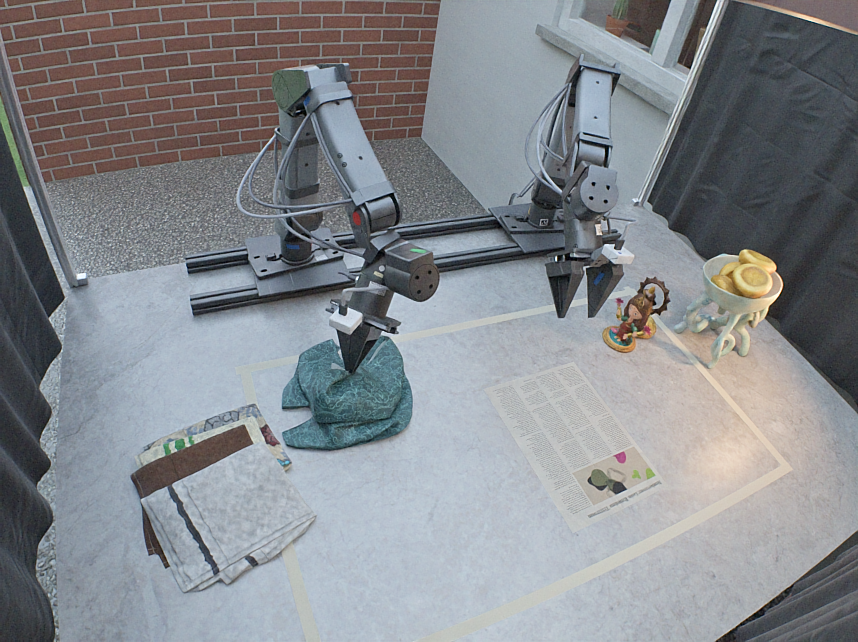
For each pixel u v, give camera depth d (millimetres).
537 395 959
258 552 674
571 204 818
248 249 1089
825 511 841
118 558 644
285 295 1041
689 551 766
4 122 2855
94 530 664
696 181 1351
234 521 684
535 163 2271
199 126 2615
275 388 890
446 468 826
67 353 871
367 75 2821
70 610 581
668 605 700
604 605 693
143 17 2133
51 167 2389
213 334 956
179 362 898
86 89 2227
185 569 642
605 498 820
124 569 635
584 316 1137
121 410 810
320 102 730
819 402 1042
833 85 967
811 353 1147
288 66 2601
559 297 866
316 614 640
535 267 1239
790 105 1064
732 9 1145
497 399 940
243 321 990
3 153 720
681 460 892
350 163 745
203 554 654
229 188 2573
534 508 794
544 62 2061
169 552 655
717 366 1080
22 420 693
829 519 829
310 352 931
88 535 657
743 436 948
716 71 1227
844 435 980
